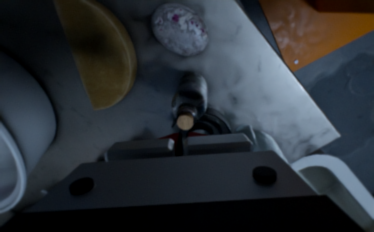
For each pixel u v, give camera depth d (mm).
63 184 56
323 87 1133
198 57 251
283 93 263
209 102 280
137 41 249
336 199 762
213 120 285
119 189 51
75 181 53
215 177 53
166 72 265
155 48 251
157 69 265
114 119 311
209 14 227
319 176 776
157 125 308
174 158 66
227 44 240
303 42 1019
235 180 51
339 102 1166
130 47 236
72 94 296
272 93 265
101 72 244
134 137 324
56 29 252
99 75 246
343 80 1103
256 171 51
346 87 1120
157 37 226
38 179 401
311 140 294
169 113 296
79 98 299
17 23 254
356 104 1162
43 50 268
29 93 266
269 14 974
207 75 262
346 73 1083
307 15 960
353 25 961
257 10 982
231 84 264
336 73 1089
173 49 229
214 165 59
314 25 977
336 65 1069
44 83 292
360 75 1081
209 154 67
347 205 723
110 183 54
